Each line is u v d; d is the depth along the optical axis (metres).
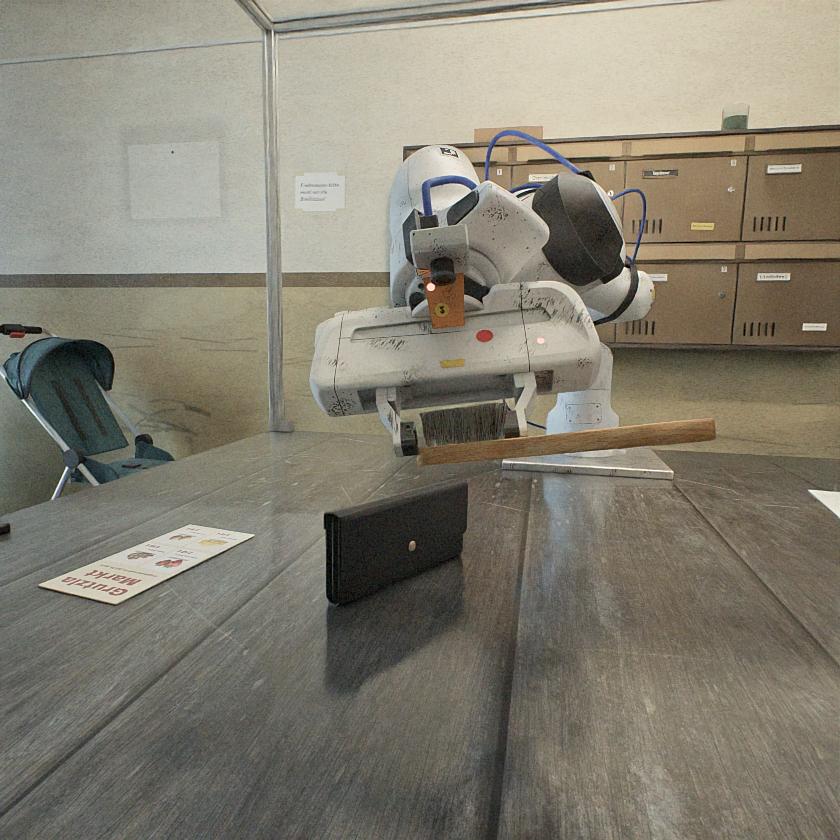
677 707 0.401
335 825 0.299
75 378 2.394
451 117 2.171
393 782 0.329
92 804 0.310
